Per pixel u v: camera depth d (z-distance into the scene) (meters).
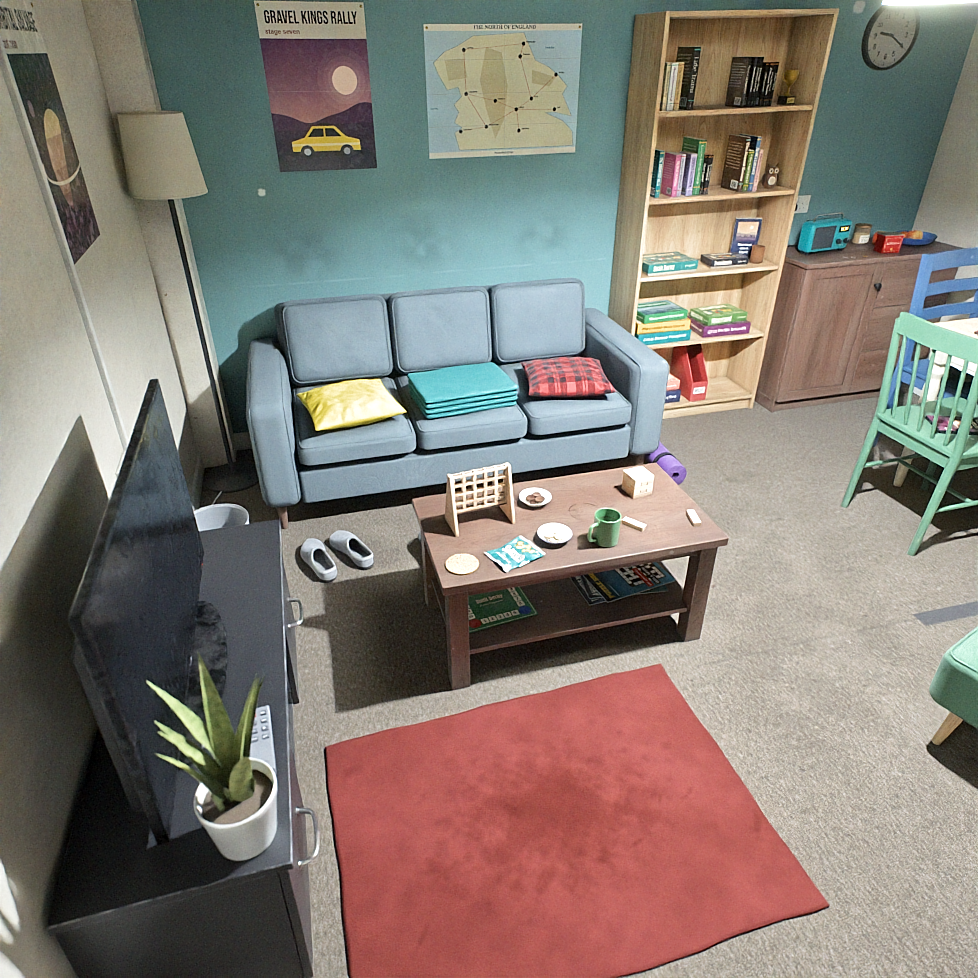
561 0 3.069
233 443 3.590
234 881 1.296
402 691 2.280
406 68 3.041
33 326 1.593
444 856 1.810
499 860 1.800
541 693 2.260
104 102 2.649
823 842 1.847
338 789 1.975
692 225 3.699
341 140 3.110
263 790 1.320
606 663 2.377
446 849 1.825
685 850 1.820
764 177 3.484
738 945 1.640
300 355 3.211
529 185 3.412
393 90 3.069
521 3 3.035
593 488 2.491
